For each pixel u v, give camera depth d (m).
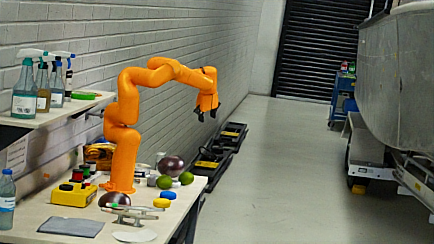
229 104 11.521
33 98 2.692
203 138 9.010
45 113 2.868
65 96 3.196
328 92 15.041
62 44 3.302
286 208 6.740
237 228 5.943
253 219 6.253
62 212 2.966
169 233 2.883
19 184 3.018
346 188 7.850
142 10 4.694
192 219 3.894
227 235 5.730
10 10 2.677
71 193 3.039
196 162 7.737
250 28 12.847
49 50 3.151
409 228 6.619
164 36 5.536
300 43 14.808
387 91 5.680
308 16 14.685
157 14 5.156
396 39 5.238
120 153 3.311
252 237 5.763
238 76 12.201
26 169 3.131
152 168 6.008
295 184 7.723
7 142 2.747
